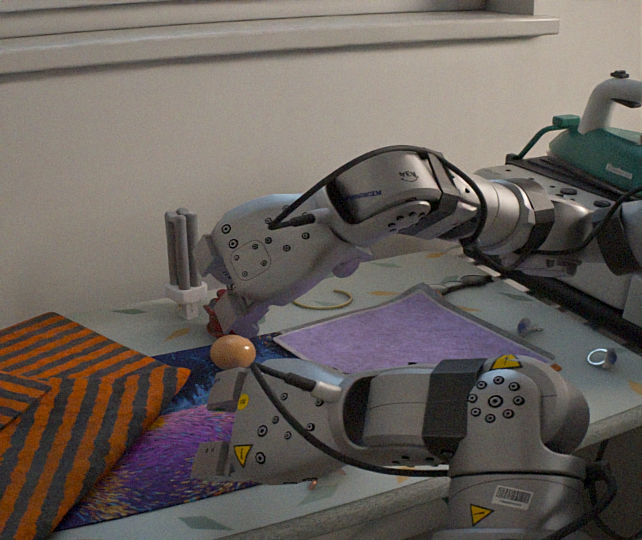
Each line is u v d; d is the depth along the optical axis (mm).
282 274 514
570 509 295
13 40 863
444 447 337
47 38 865
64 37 866
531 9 1008
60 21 899
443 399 346
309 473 407
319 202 501
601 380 650
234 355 681
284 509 517
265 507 520
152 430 614
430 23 930
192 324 794
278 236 521
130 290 963
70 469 543
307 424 404
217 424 619
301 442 401
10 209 870
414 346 718
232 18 969
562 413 315
